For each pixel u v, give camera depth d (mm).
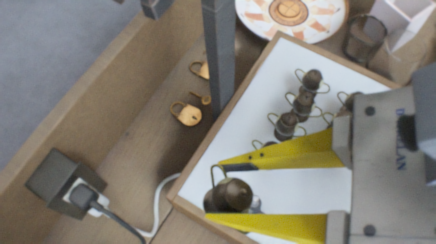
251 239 441
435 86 123
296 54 569
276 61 564
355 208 172
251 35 702
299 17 716
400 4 674
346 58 676
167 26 566
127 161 588
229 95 516
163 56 605
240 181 258
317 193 469
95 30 1808
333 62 562
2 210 408
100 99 495
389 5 609
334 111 523
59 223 542
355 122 198
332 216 189
